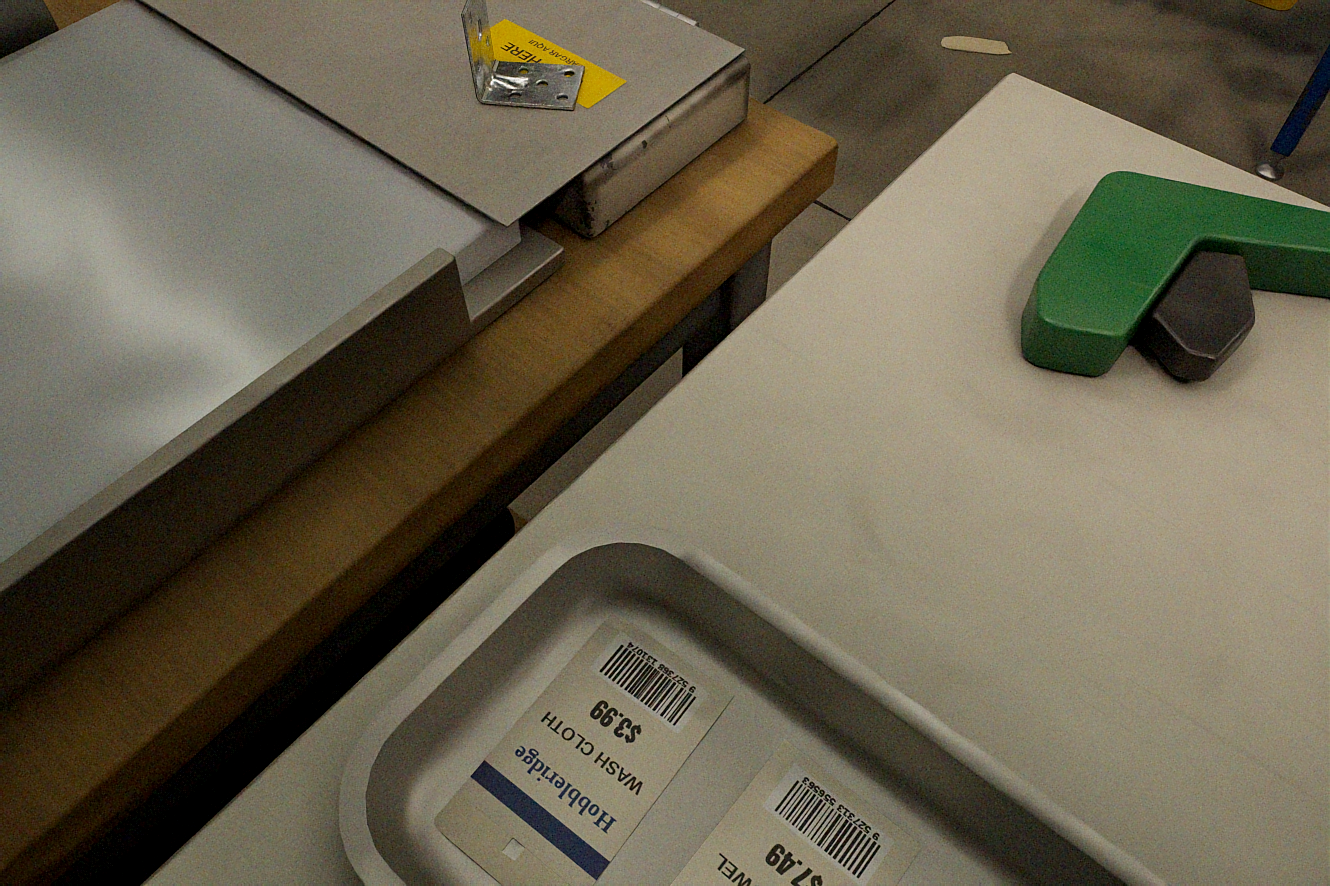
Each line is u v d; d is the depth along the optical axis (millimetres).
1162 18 2160
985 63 2068
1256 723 336
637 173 524
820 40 2117
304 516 431
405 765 313
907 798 317
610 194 515
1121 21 2154
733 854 307
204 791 983
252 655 398
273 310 453
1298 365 426
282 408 403
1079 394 417
